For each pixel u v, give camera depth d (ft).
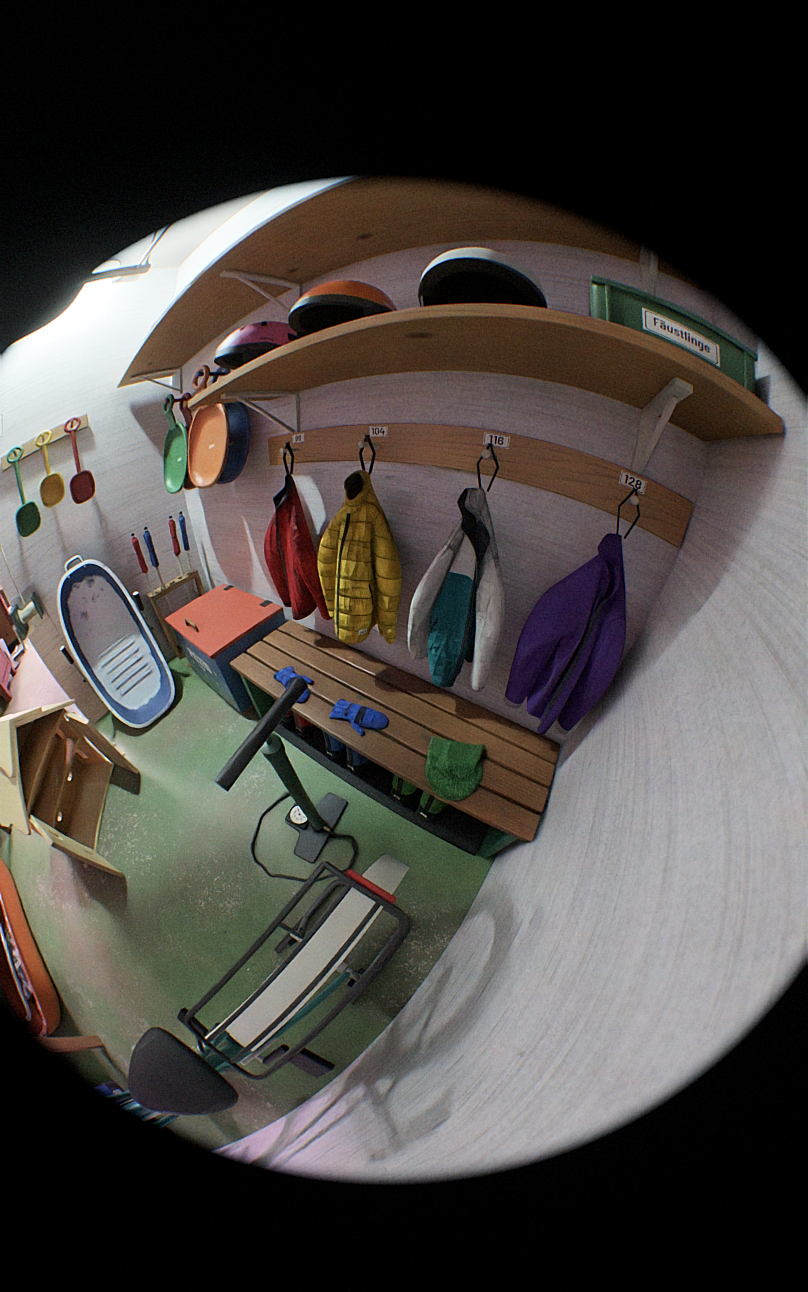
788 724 0.207
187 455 2.162
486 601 1.734
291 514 2.212
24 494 1.013
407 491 1.892
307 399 1.659
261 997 0.608
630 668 1.515
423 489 1.819
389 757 2.333
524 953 0.898
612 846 0.869
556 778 2.175
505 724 2.588
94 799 2.479
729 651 0.536
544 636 1.637
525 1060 0.269
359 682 2.919
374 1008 1.471
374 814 2.973
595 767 1.491
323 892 2.286
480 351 0.725
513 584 1.916
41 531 1.563
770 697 0.297
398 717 2.626
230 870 2.360
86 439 1.445
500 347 0.630
